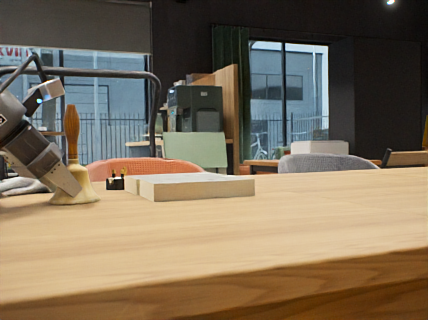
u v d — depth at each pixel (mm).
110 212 597
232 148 4229
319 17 7488
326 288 337
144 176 871
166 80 6561
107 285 281
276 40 7300
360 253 351
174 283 293
